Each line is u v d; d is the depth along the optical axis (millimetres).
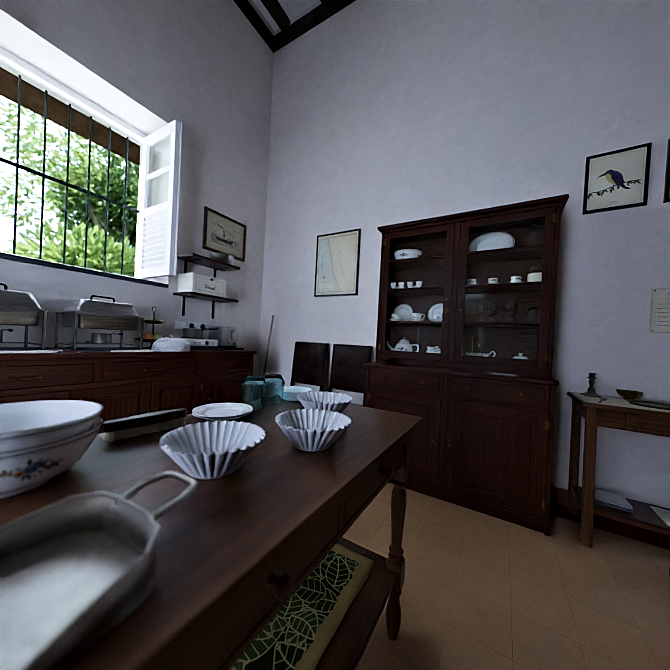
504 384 1710
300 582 482
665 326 1706
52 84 2045
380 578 954
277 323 3260
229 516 417
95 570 315
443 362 2043
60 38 1839
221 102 2827
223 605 299
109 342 1866
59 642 224
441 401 1894
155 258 2409
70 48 1879
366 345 2684
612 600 1215
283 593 389
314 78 3079
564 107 1980
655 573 1381
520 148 2101
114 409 1718
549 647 1008
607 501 1592
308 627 780
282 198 3270
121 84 2118
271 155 3375
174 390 2029
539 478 1617
